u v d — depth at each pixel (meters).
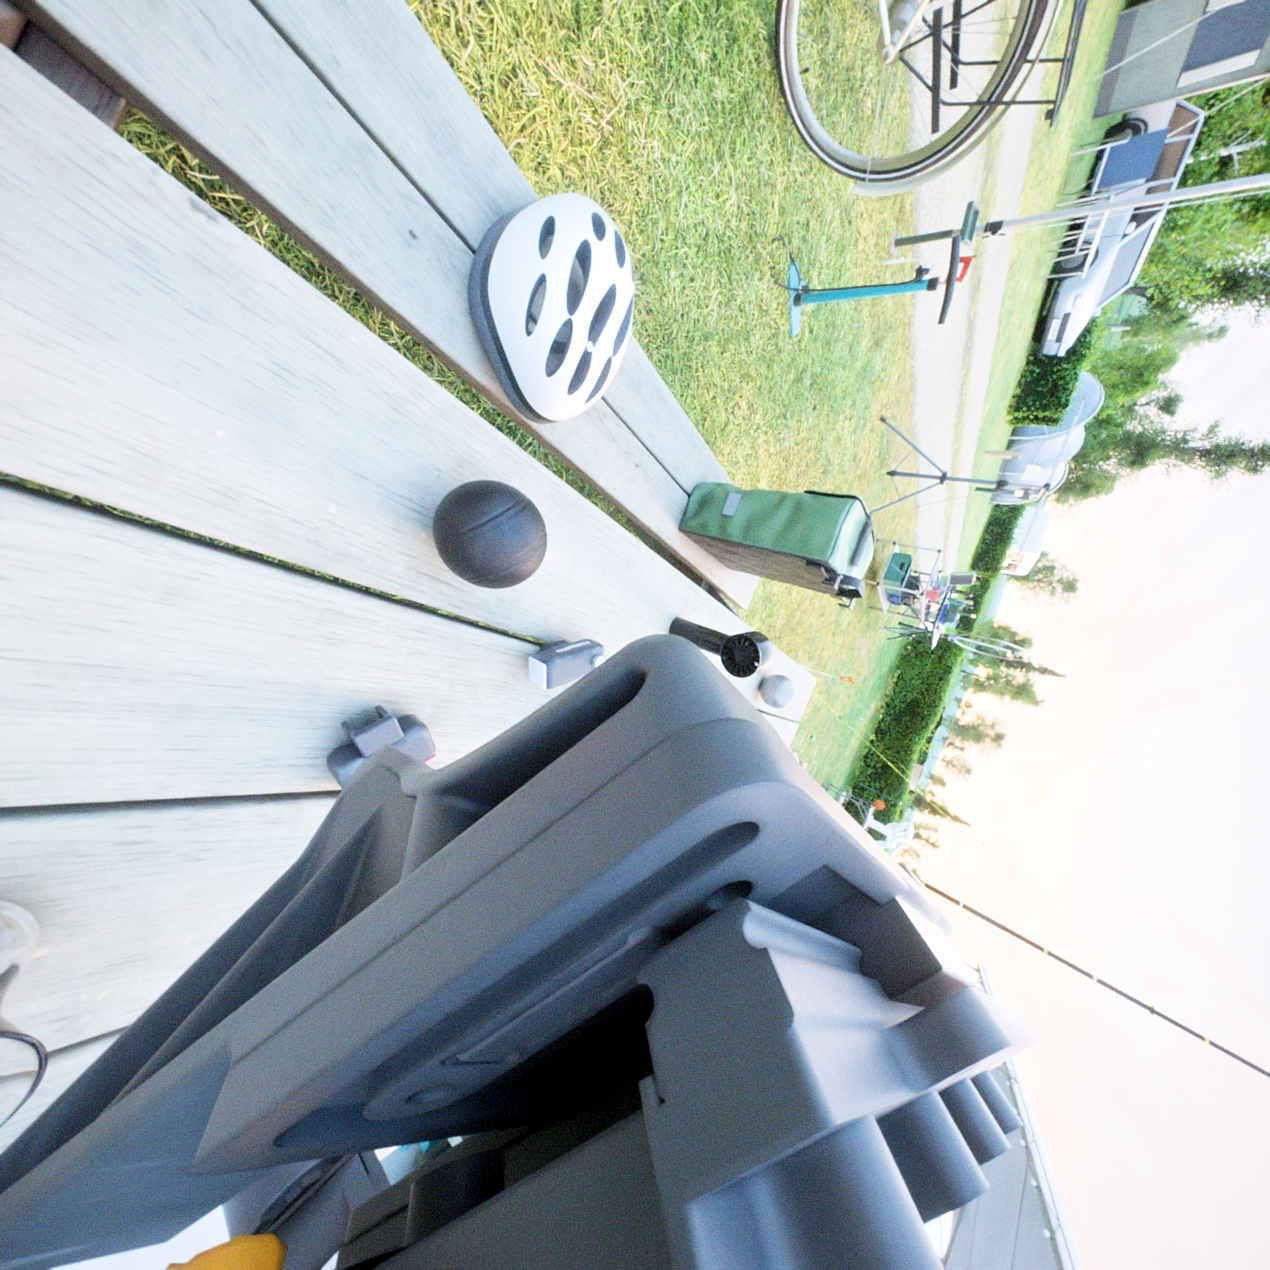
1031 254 6.407
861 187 1.563
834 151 1.492
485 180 0.509
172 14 0.324
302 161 0.396
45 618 0.187
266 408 0.219
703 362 1.528
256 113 0.368
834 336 2.235
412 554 0.295
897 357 3.173
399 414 0.265
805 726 4.514
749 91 1.328
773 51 1.353
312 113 0.392
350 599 0.275
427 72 0.442
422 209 0.473
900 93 2.025
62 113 0.156
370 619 0.287
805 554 0.840
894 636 7.591
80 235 0.166
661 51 1.061
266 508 0.231
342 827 0.093
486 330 0.531
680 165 1.219
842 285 2.151
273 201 0.390
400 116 0.437
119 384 0.183
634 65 1.032
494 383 0.588
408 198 0.461
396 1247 0.059
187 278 0.188
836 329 2.252
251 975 0.057
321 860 0.089
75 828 0.213
